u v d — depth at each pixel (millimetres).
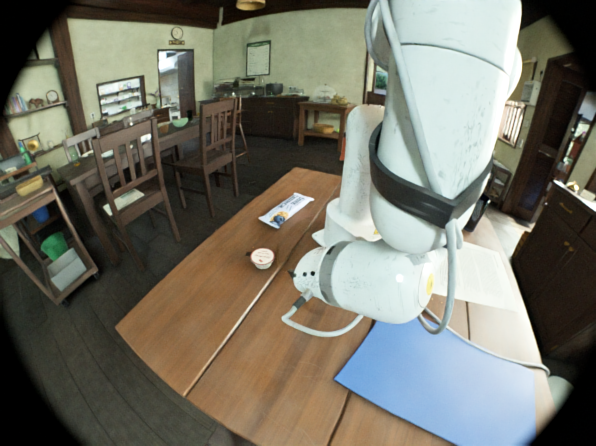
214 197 2093
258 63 3768
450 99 79
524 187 1866
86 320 808
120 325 254
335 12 2695
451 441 136
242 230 495
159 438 462
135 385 622
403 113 103
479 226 547
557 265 754
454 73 71
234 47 3713
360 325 310
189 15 2710
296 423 184
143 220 1718
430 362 240
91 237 1417
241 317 314
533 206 1893
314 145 3658
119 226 1002
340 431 174
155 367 215
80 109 1764
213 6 3044
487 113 76
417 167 106
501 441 116
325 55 3261
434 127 92
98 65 1850
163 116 3148
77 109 1721
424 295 161
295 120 3632
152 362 220
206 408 185
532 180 1770
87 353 654
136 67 2485
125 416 487
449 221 97
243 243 459
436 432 151
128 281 1138
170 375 212
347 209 402
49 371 491
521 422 125
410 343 272
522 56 1459
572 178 911
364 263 186
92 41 1580
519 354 211
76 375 539
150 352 232
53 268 835
